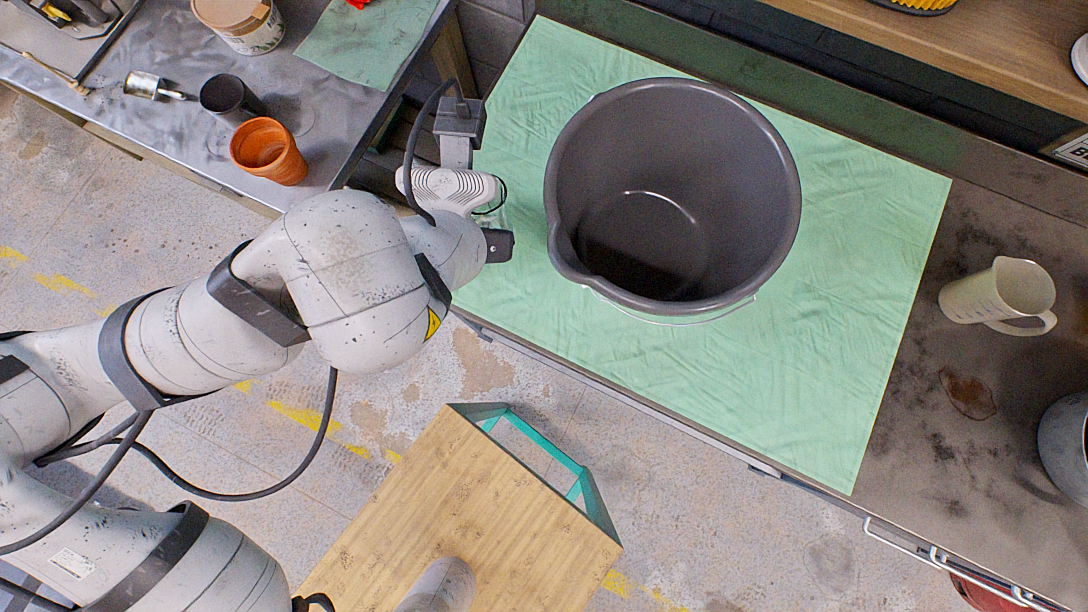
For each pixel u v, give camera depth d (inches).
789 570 59.07
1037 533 28.22
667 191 32.77
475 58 48.89
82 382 12.90
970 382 30.27
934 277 31.91
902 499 28.75
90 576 12.24
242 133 32.41
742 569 59.17
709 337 31.12
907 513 28.57
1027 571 27.77
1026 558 27.92
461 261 13.73
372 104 36.89
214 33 38.61
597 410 63.84
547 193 23.22
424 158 62.51
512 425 63.53
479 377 65.06
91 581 12.27
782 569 59.11
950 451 29.35
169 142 36.36
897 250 32.33
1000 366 30.50
